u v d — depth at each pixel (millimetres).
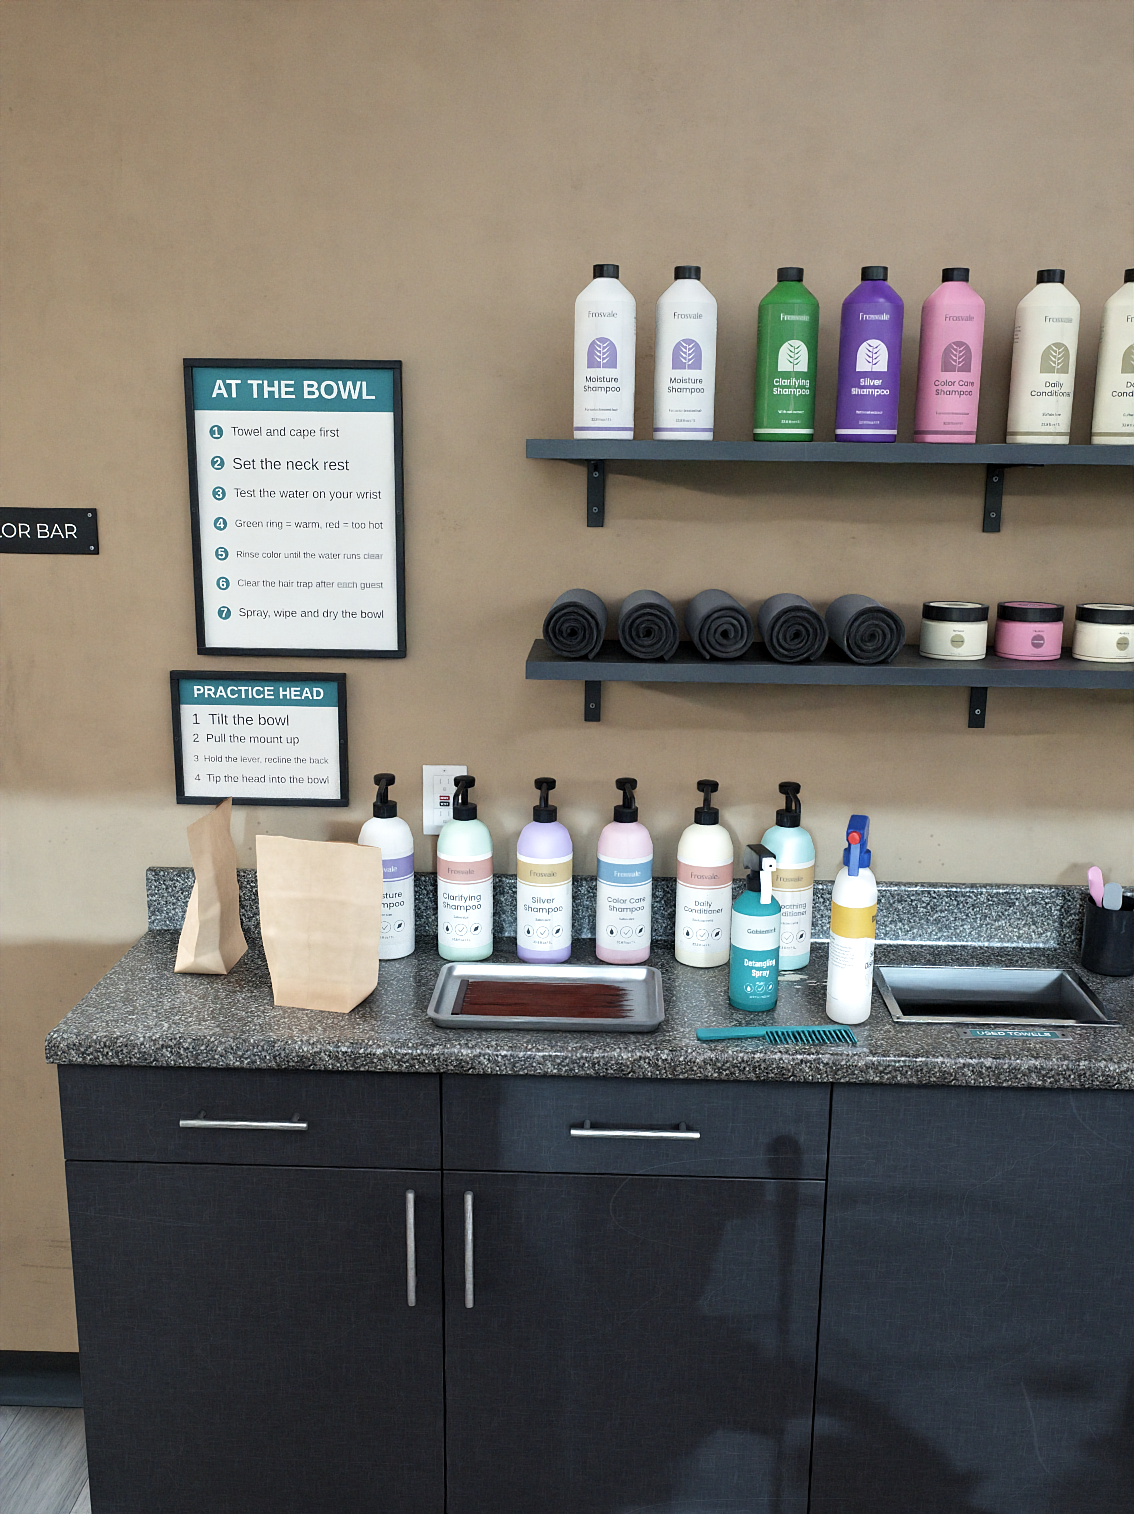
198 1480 2005
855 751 2160
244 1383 1968
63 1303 2418
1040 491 2065
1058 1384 1927
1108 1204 1865
